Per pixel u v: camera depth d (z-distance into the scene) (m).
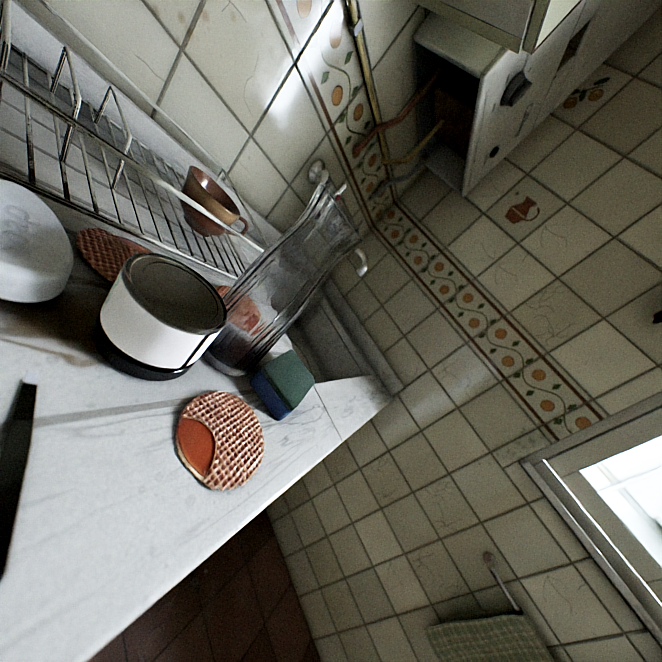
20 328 0.140
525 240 0.696
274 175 0.570
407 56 0.530
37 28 0.268
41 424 0.124
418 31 0.492
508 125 0.573
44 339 0.147
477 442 0.719
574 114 0.662
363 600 0.856
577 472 0.631
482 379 0.724
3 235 0.140
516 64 0.442
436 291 0.810
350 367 0.855
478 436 0.720
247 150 0.498
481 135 0.545
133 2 0.300
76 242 0.205
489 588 0.679
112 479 0.133
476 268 0.754
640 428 0.582
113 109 0.344
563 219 0.657
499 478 0.685
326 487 0.966
